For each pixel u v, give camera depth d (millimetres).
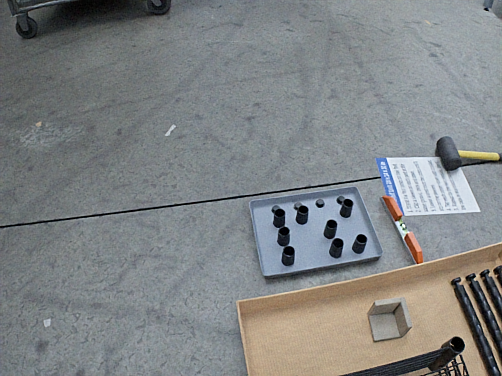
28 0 1616
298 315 803
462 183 1042
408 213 979
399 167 1089
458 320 769
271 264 890
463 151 1082
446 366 659
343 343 756
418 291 825
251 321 797
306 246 920
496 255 872
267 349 755
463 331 751
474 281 804
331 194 1014
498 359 698
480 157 1078
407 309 728
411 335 757
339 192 1014
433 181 1050
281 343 763
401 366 643
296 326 787
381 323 769
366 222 954
